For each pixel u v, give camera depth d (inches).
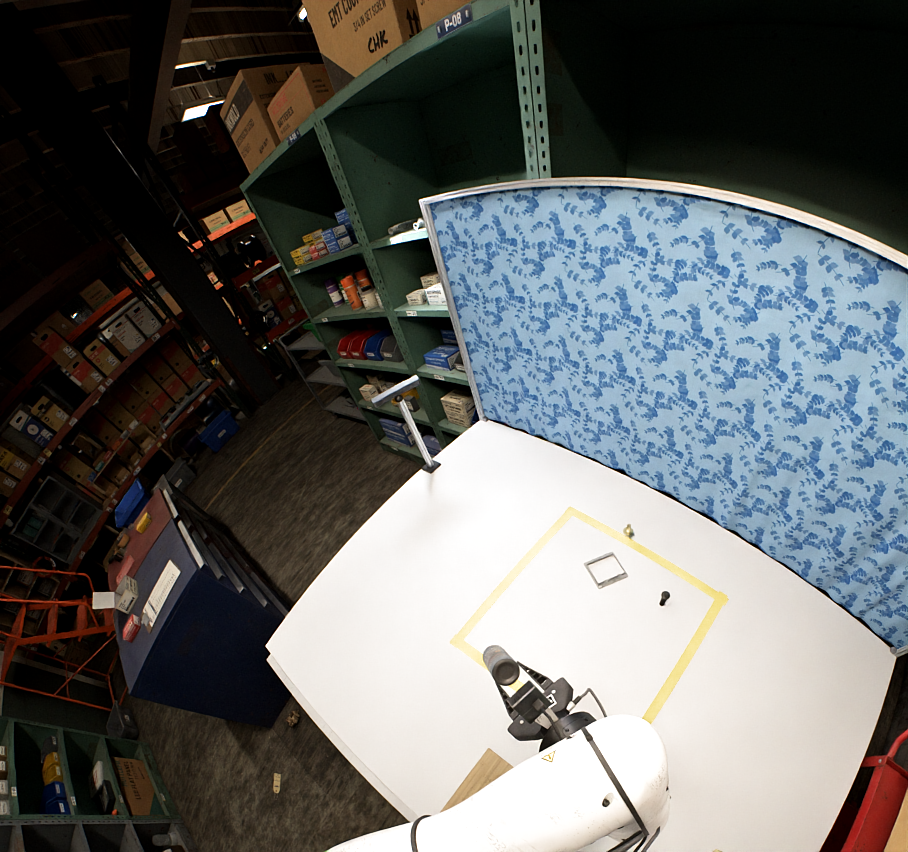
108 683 76.52
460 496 46.40
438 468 48.46
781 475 31.27
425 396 59.14
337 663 40.04
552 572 42.10
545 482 46.37
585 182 12.10
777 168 10.82
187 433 98.32
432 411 62.93
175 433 101.92
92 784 43.68
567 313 27.35
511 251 21.77
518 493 45.98
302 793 64.66
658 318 23.52
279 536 85.93
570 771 11.71
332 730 37.76
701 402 29.87
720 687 37.42
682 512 44.13
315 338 66.11
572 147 12.21
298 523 86.65
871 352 14.95
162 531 42.16
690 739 36.02
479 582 42.16
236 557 70.37
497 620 40.62
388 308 38.66
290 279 34.00
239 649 52.45
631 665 38.52
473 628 40.47
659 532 43.27
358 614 41.82
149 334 44.31
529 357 35.95
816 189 10.99
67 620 84.05
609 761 11.62
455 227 19.82
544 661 39.02
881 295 10.56
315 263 29.83
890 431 19.14
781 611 39.68
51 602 36.28
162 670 37.52
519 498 45.70
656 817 13.94
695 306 20.56
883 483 23.43
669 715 36.84
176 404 79.78
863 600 36.22
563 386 37.84
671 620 39.81
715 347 23.44
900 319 11.11
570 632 39.85
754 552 42.12
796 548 38.09
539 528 44.06
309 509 87.94
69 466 47.70
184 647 40.61
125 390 55.75
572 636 39.71
